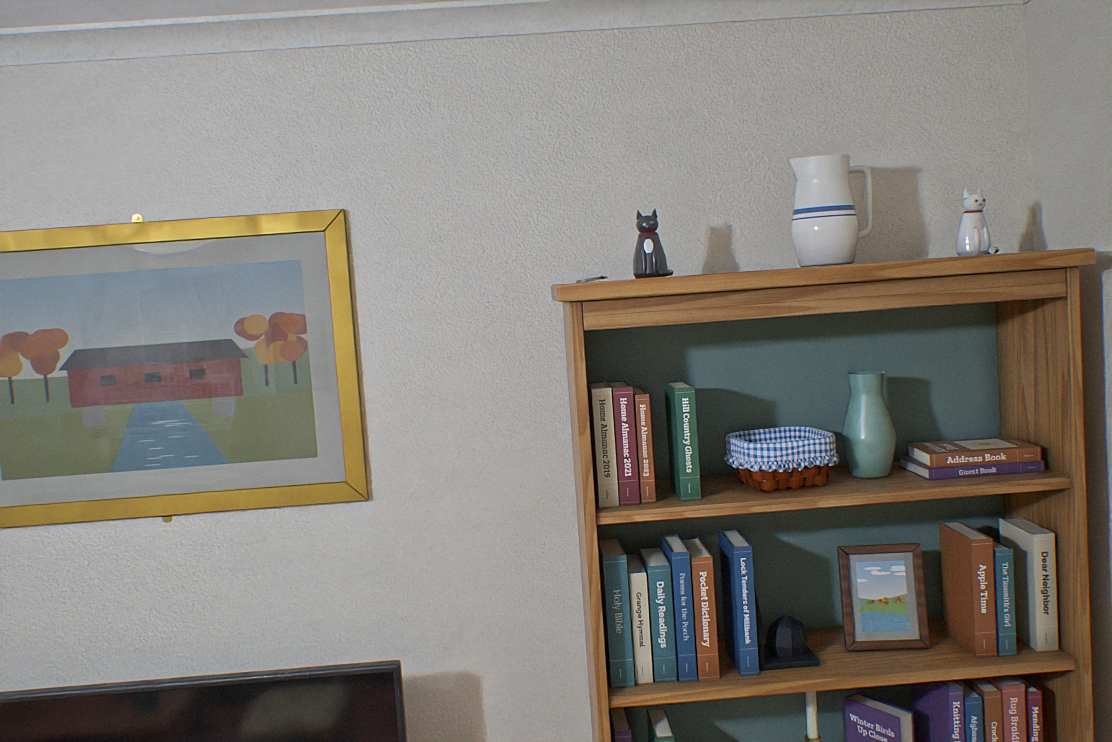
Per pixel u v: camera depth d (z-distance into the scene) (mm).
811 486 1964
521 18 2072
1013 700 1977
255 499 2123
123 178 2085
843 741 2204
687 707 2186
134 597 2147
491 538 2166
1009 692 1976
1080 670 1916
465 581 2171
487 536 2166
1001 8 2128
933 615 2192
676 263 2140
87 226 2071
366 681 1939
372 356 2130
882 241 2153
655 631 1942
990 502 2179
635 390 2022
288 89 2085
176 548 2143
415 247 2117
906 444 2163
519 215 2120
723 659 2042
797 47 2118
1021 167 2153
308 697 1937
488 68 2097
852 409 2013
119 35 2034
